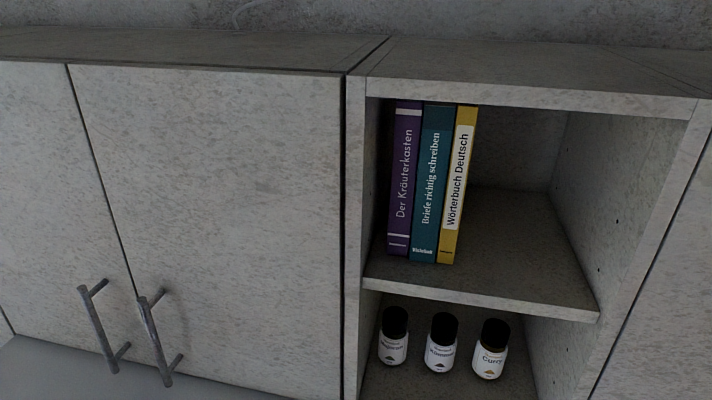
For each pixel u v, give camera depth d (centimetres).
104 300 58.8
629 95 31.2
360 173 39.6
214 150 42.2
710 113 30.4
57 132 45.9
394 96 35.4
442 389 60.2
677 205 34.7
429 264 49.4
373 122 42.4
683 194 34.0
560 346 52.8
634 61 45.3
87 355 66.1
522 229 56.7
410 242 48.8
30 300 63.4
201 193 45.3
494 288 45.6
